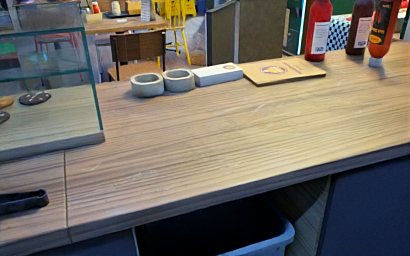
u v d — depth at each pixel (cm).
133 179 73.9
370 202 94.9
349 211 93.5
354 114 98.1
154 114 100.4
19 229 61.8
